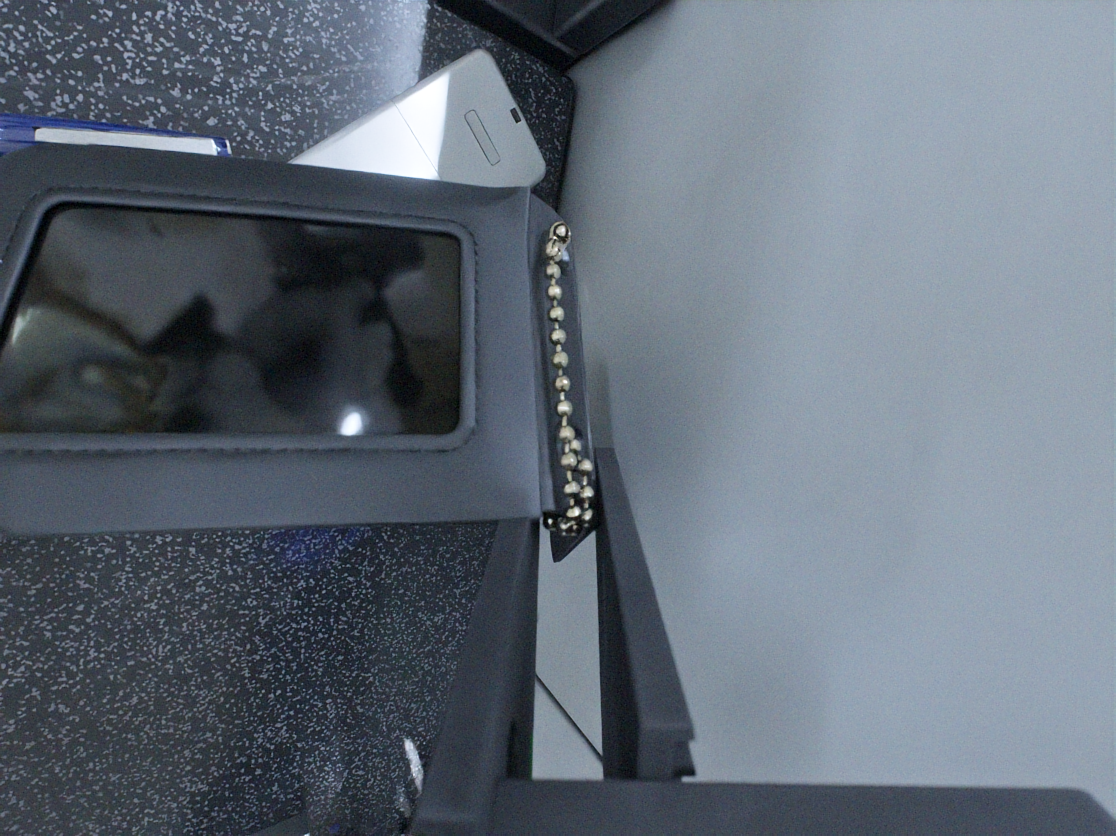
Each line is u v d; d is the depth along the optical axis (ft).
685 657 0.545
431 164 0.594
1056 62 0.317
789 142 0.469
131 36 0.474
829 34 0.441
